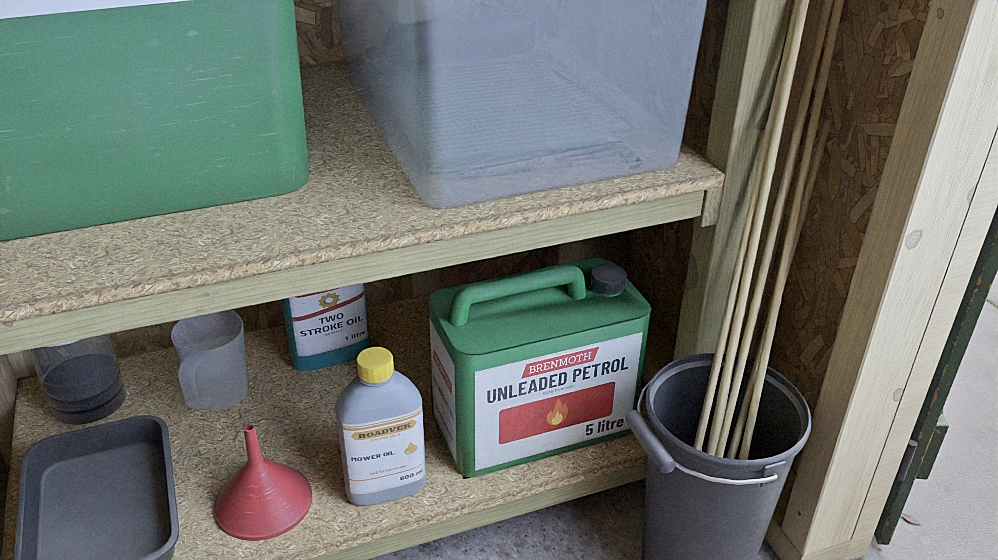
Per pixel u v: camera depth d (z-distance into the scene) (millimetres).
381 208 881
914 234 860
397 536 1079
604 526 1217
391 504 1090
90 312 776
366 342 1309
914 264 885
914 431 1079
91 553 1022
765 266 994
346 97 1100
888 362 960
